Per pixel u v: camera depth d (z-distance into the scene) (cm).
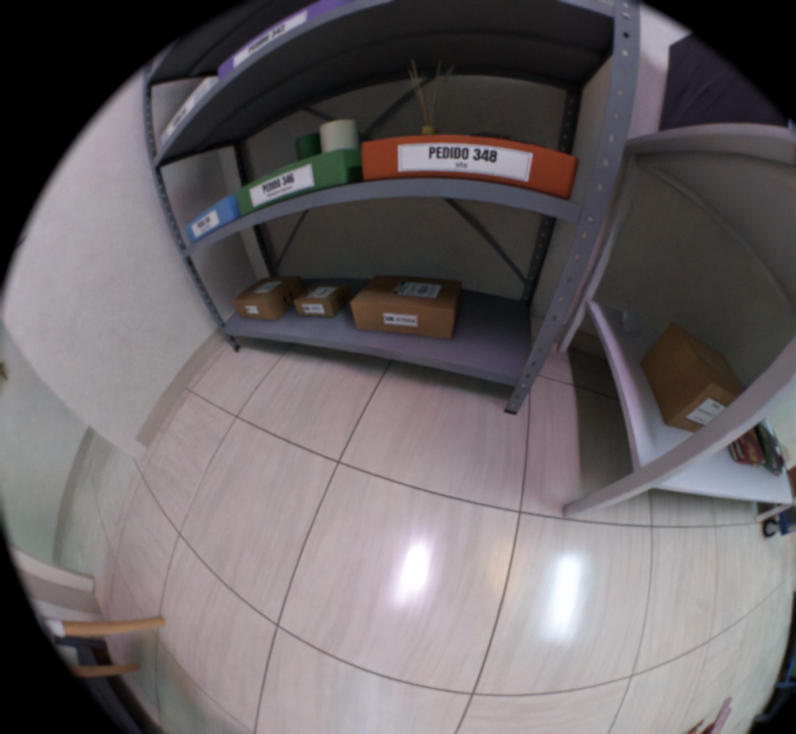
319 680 21.3
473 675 25.5
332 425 57.9
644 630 25.1
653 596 30.3
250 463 49.3
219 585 28.8
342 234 65.8
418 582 38.1
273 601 30.8
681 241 32.3
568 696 18.7
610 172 13.7
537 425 60.5
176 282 43.8
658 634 22.8
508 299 72.8
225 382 65.4
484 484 50.9
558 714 15.7
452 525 45.4
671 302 49.3
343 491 48.2
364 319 56.2
